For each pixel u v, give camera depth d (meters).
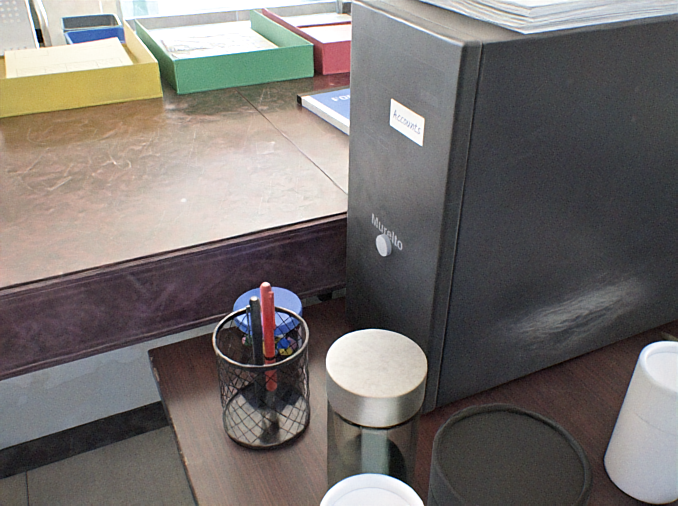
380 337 0.439
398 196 0.540
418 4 0.518
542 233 0.542
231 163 0.828
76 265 0.622
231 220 0.700
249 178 0.791
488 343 0.586
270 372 0.586
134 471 1.455
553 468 0.404
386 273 0.596
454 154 0.455
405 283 0.565
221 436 0.582
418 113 0.482
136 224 0.691
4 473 1.428
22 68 1.118
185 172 0.804
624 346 0.693
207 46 1.215
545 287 0.581
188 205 0.729
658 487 0.513
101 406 1.463
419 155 0.494
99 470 1.457
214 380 0.644
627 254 0.612
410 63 0.476
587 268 0.595
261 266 0.702
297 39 1.174
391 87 0.510
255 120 0.961
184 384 0.639
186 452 0.567
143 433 1.547
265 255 0.697
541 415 0.438
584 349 0.664
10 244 0.654
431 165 0.481
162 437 1.540
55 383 1.379
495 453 0.415
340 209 0.724
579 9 0.452
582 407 0.616
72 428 1.452
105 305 0.642
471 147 0.460
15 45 2.963
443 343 0.560
